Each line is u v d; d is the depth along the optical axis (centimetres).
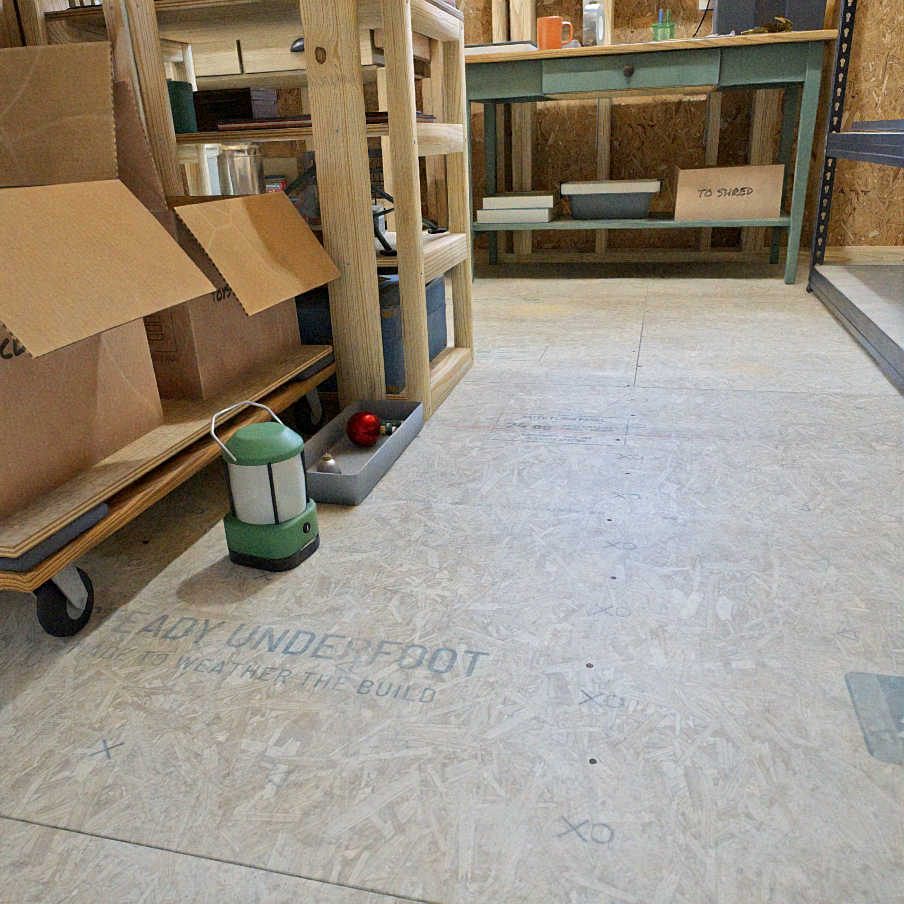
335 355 143.8
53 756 68.5
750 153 295.1
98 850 59.0
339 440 137.3
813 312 218.8
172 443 96.2
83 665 80.5
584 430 138.7
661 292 255.0
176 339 109.7
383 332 142.3
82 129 92.7
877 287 207.2
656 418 143.0
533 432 138.8
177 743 69.4
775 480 115.8
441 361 166.9
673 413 145.2
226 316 116.9
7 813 62.7
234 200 116.2
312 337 146.0
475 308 243.1
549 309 236.3
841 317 199.6
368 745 68.2
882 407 143.6
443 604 88.4
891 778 62.4
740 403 148.9
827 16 283.3
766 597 87.1
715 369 170.7
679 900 53.2
